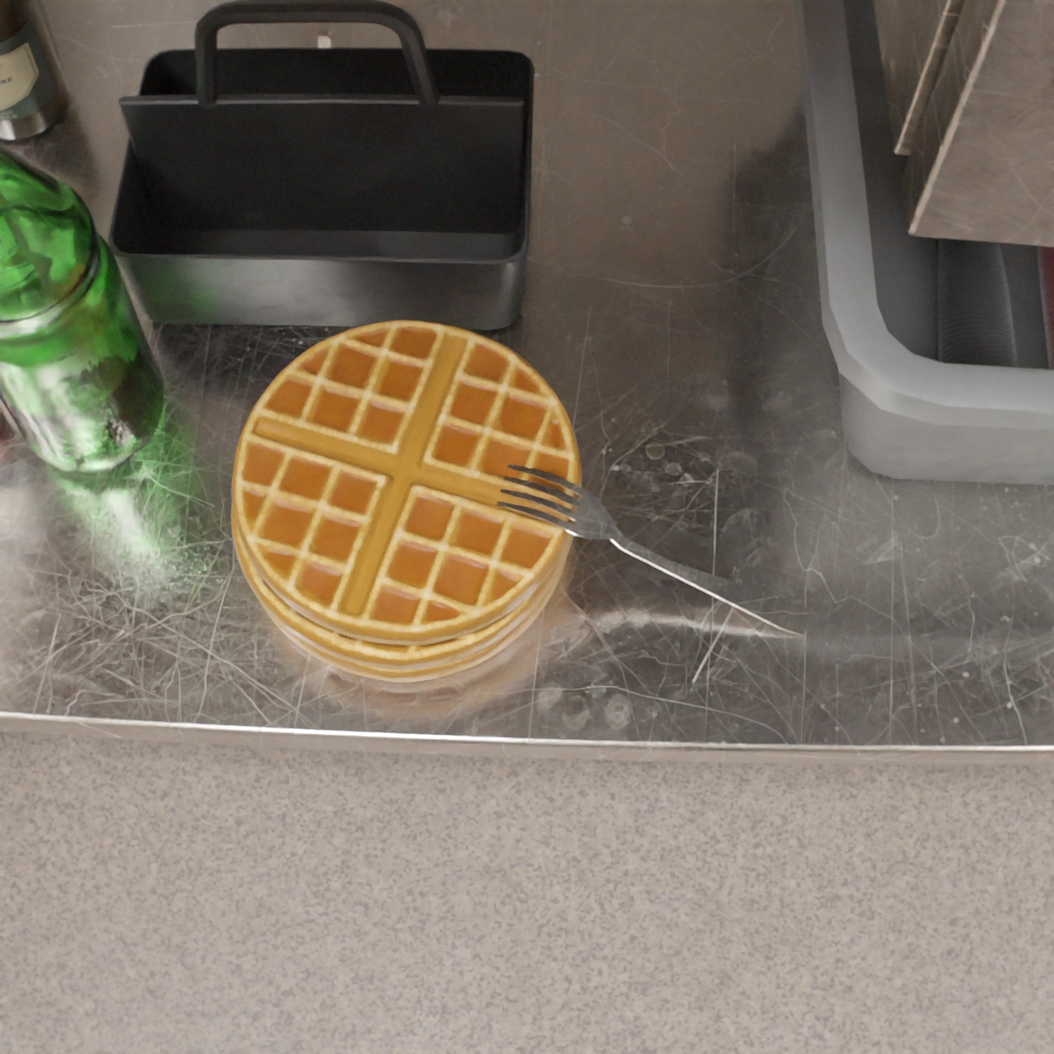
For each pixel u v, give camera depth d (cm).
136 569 82.8
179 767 100.8
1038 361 87.8
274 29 97.7
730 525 84.0
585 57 96.7
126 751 101.2
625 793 100.4
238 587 82.4
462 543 75.7
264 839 99.0
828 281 69.6
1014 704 80.0
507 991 95.3
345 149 83.2
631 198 92.4
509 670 80.7
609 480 85.0
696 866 98.5
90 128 94.6
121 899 97.3
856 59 96.2
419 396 78.6
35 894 97.2
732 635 81.5
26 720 79.6
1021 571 83.0
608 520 76.7
